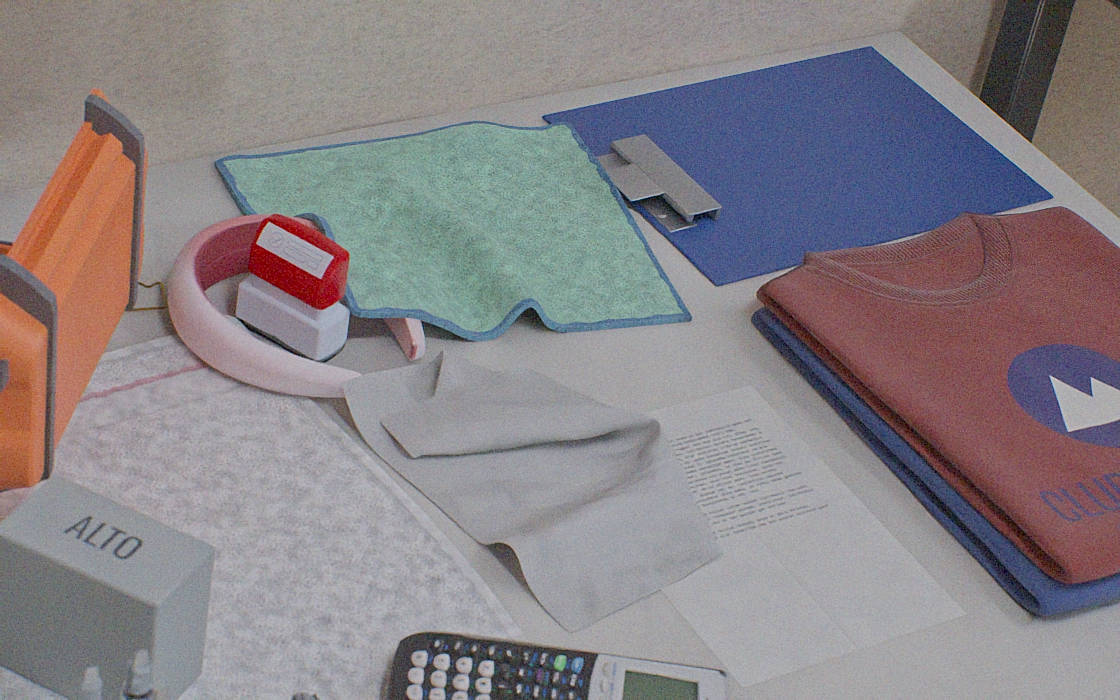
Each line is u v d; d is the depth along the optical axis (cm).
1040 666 160.4
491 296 178.8
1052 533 163.8
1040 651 161.4
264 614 152.2
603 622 157.0
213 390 167.5
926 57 217.5
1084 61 236.7
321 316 170.3
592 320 180.2
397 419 167.5
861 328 179.2
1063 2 219.4
